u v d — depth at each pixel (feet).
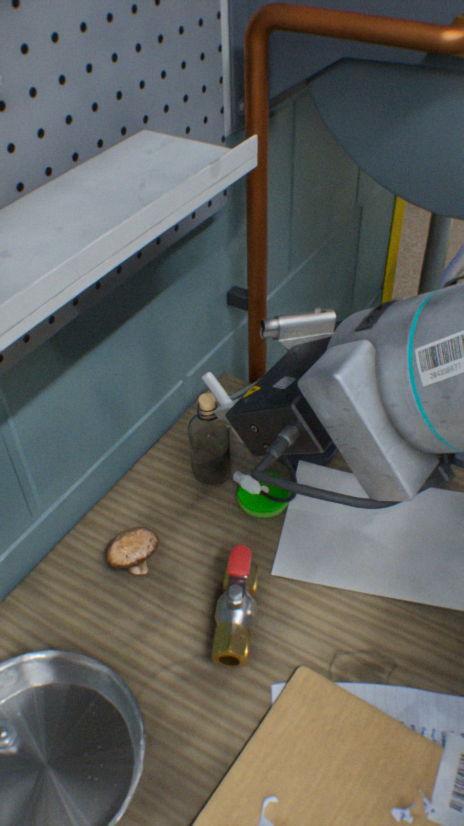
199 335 2.400
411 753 1.573
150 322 2.109
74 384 1.896
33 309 1.081
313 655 1.781
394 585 1.919
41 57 1.293
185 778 1.563
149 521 2.118
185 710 1.683
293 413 1.507
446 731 1.618
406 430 1.292
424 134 1.913
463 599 1.875
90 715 1.640
